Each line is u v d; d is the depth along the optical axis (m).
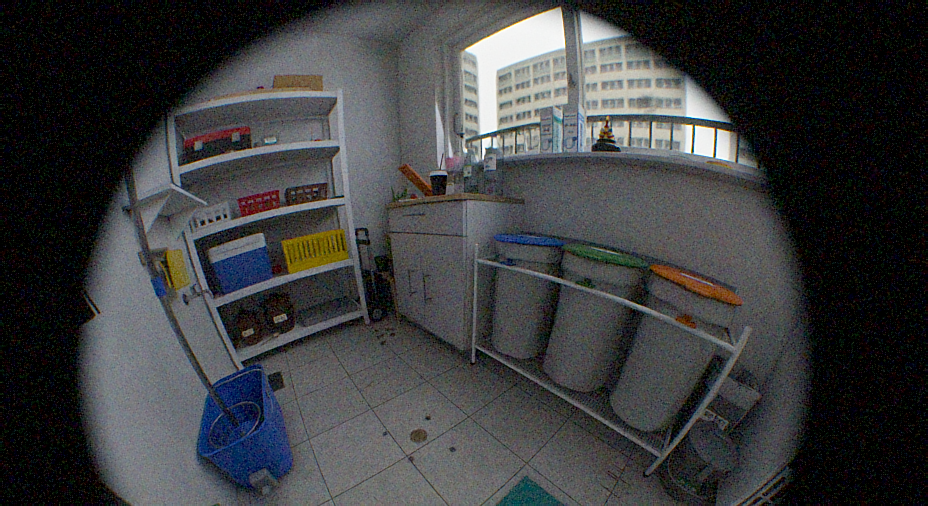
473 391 1.074
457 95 1.051
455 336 1.211
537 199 0.957
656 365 0.544
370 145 1.380
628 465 0.677
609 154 0.553
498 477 0.713
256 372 0.862
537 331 0.963
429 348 1.396
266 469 0.616
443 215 0.934
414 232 1.147
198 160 0.613
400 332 1.578
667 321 0.465
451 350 1.370
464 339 1.178
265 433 0.593
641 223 0.653
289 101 0.757
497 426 0.897
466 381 1.135
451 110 1.125
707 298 0.374
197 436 0.521
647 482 0.604
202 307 0.886
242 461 0.551
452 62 0.913
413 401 1.030
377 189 1.601
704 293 0.353
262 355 1.394
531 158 0.785
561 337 0.802
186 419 0.494
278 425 0.745
